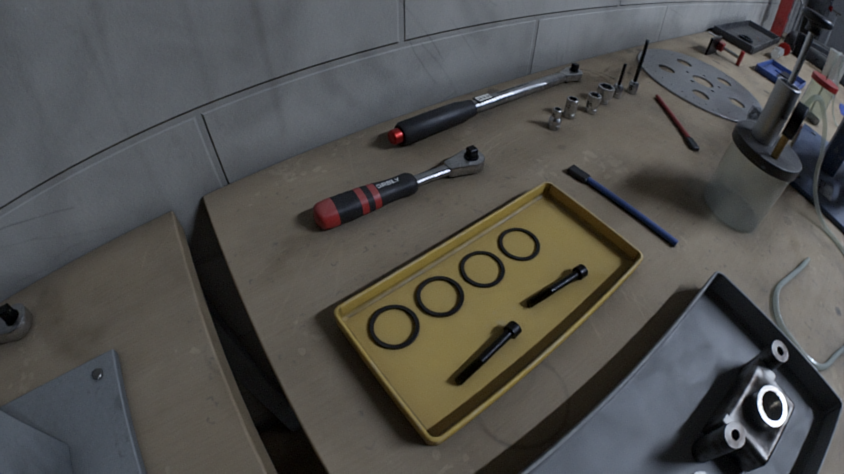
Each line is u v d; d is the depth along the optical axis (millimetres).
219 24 320
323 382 285
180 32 303
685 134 495
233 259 365
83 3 231
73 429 233
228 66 353
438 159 457
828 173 441
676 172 444
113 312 322
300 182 436
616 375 278
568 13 565
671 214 394
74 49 250
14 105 239
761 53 866
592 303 319
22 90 237
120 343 300
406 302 327
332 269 356
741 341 280
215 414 265
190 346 302
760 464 185
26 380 264
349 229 387
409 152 467
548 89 576
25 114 251
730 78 668
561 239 368
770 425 191
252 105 397
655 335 298
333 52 409
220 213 407
